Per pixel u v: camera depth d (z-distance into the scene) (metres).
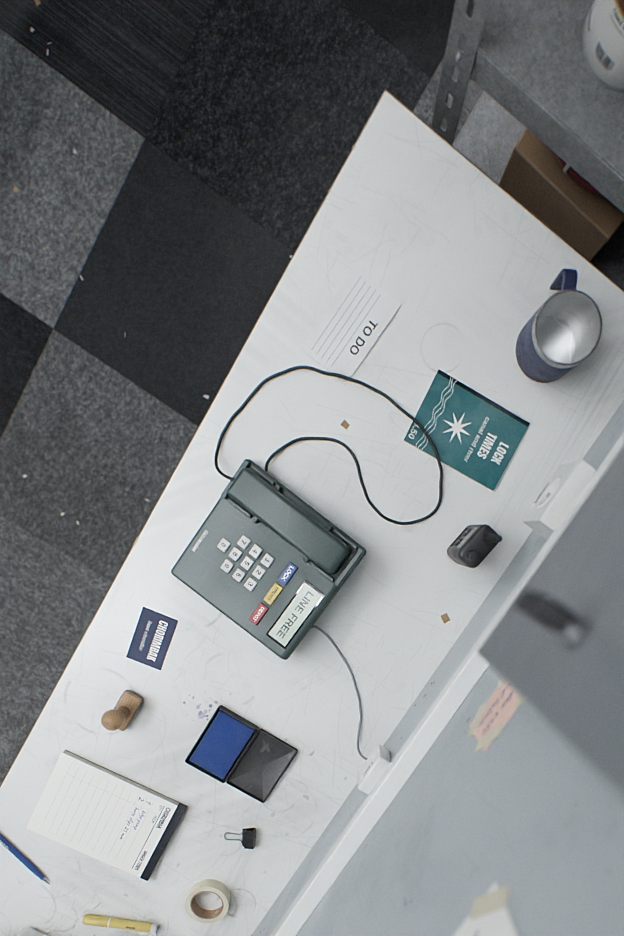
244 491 0.847
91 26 1.457
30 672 1.857
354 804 0.973
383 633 0.976
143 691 0.980
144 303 1.615
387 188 0.817
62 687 0.971
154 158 1.533
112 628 0.951
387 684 0.998
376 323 0.856
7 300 1.597
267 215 1.577
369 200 0.819
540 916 0.395
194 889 1.052
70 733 0.992
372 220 0.825
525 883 0.431
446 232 0.834
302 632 0.905
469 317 0.863
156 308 1.620
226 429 0.881
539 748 0.525
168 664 0.971
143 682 0.976
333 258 0.835
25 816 1.026
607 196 0.801
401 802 0.772
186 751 1.011
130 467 1.719
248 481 0.845
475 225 0.833
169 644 0.962
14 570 1.776
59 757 0.988
